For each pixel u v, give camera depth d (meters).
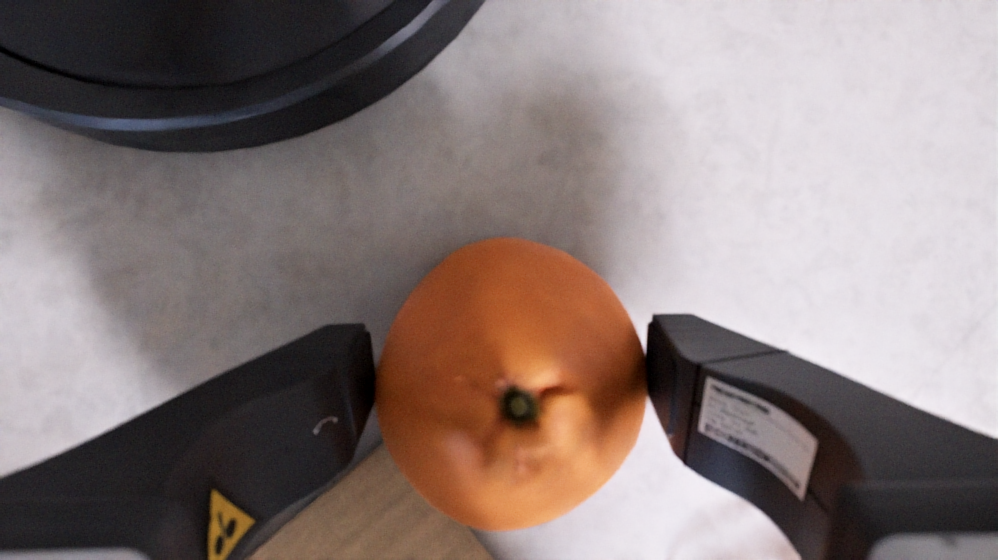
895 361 0.146
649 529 0.143
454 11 0.129
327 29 0.128
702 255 0.145
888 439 0.070
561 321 0.097
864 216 0.146
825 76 0.147
